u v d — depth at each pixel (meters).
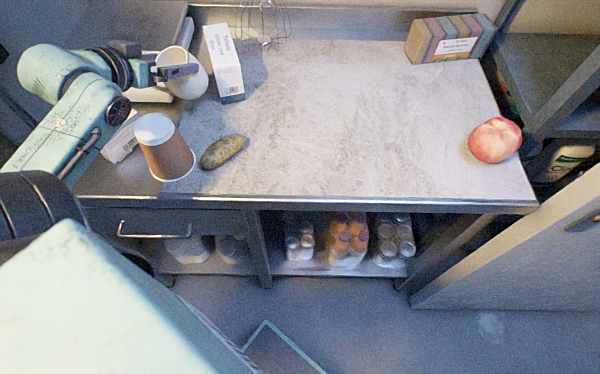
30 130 1.312
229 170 0.644
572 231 0.607
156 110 0.727
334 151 0.673
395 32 0.894
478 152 0.630
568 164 0.945
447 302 1.201
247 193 0.617
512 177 0.647
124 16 0.768
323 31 0.891
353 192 0.623
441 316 1.319
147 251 1.438
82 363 0.104
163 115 0.576
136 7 0.788
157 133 0.557
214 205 0.628
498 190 0.631
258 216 0.803
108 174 0.636
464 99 0.760
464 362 1.234
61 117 0.375
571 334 1.292
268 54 0.832
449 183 0.637
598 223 0.595
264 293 1.353
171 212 0.714
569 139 0.906
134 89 0.698
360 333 1.280
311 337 1.269
